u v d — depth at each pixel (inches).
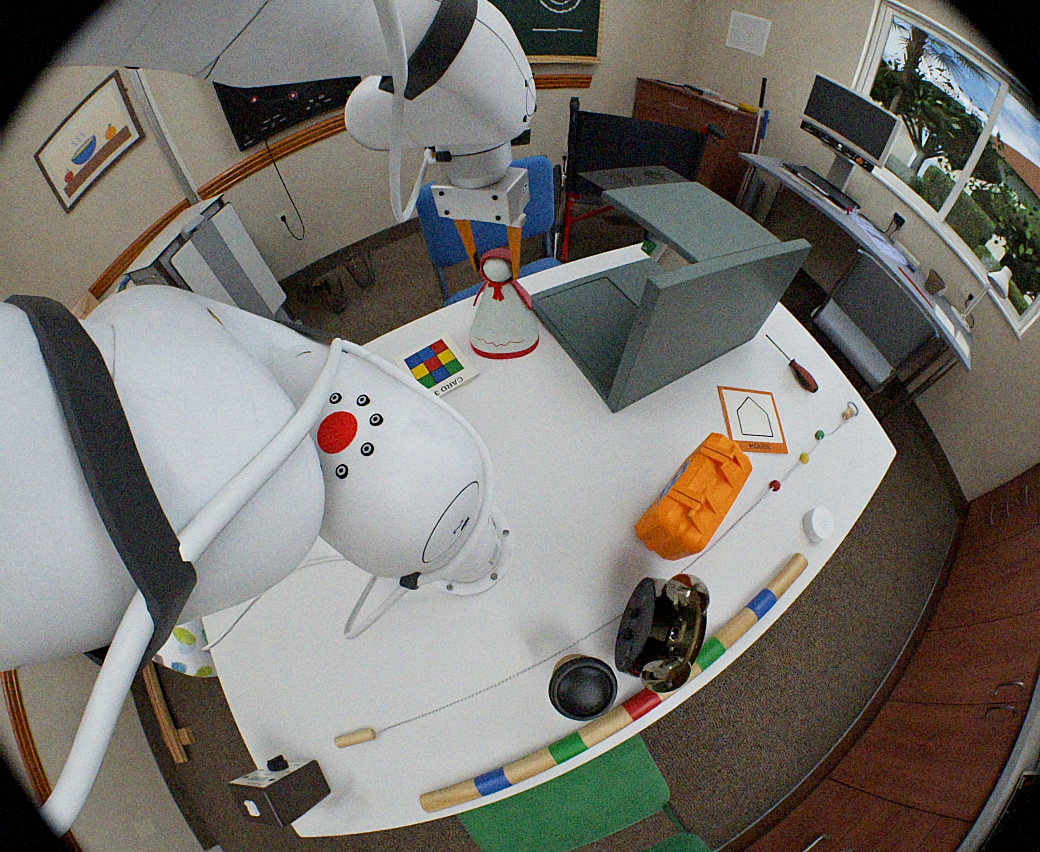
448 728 12.73
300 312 64.57
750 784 26.80
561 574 16.03
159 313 2.44
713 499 12.66
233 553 2.46
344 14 2.02
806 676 33.35
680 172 39.30
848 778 17.40
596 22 38.68
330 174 51.28
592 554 16.41
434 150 10.60
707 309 14.43
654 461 18.42
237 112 27.31
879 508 43.48
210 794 21.39
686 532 12.47
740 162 58.09
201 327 2.81
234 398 2.65
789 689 32.94
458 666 14.14
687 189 15.54
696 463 13.78
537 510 17.40
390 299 64.21
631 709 12.27
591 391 20.34
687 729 32.50
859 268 28.26
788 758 27.62
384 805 10.38
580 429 19.29
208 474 2.19
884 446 18.46
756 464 18.19
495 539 13.87
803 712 30.78
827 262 57.90
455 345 21.66
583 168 42.09
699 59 47.37
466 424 8.06
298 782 8.86
